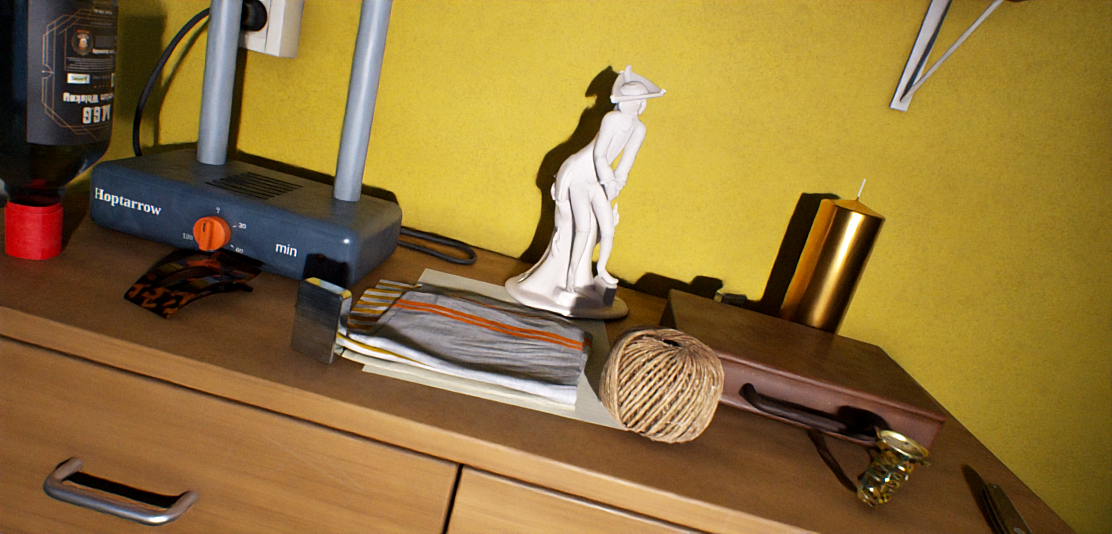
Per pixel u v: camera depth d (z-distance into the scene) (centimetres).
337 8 77.8
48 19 43.0
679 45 74.9
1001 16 70.8
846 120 75.3
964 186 75.9
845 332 82.1
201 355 43.2
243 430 44.1
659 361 45.5
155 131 84.3
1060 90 72.1
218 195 56.9
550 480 42.0
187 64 81.5
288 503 45.3
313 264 57.0
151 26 80.6
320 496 44.9
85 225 58.9
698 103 76.4
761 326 63.8
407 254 73.4
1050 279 77.7
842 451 53.1
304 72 80.2
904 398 54.4
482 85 78.4
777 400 54.5
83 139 47.6
